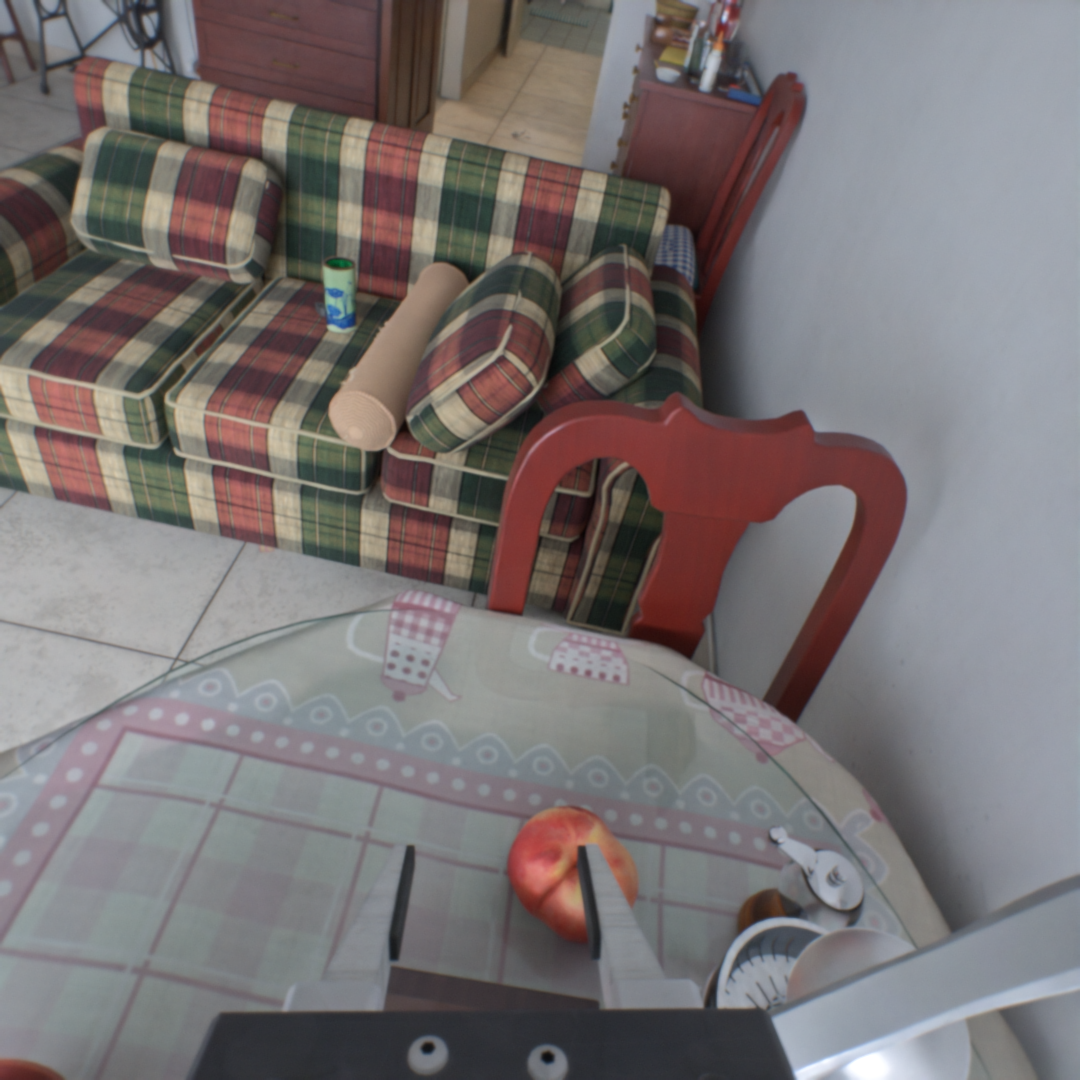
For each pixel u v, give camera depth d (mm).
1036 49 913
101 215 1693
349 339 1708
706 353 2478
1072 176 790
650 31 2908
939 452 929
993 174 944
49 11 3856
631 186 1796
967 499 849
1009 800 684
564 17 7743
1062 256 777
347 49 3426
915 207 1145
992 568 779
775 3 2586
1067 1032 576
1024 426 777
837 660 1082
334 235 1895
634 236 1819
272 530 1660
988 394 852
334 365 1627
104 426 1523
